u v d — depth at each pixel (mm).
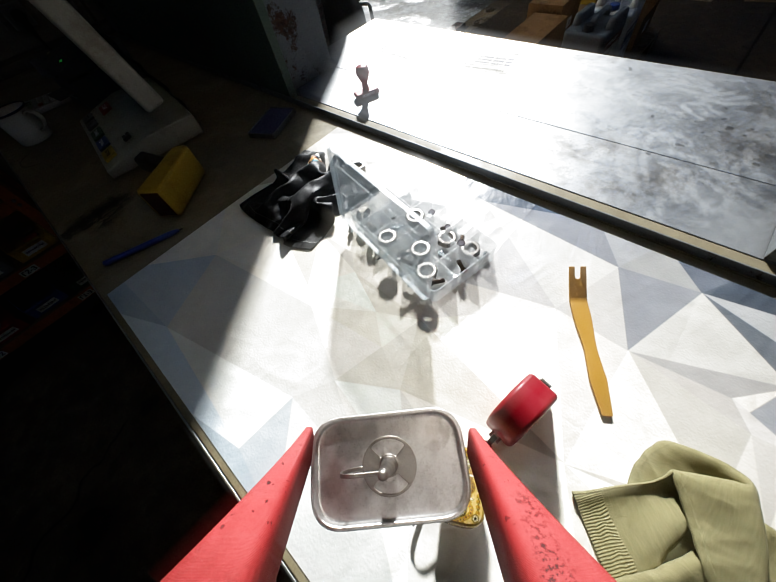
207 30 834
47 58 904
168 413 1418
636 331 373
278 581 1049
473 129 633
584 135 577
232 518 105
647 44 2271
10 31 1177
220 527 102
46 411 1507
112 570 1129
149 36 1115
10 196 1169
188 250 555
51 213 678
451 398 361
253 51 763
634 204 476
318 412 373
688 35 2532
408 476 151
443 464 153
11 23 1151
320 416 370
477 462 140
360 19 1133
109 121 795
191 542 1142
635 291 400
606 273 419
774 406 315
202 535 1148
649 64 672
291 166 645
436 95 723
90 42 576
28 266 1302
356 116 722
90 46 579
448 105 693
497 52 792
